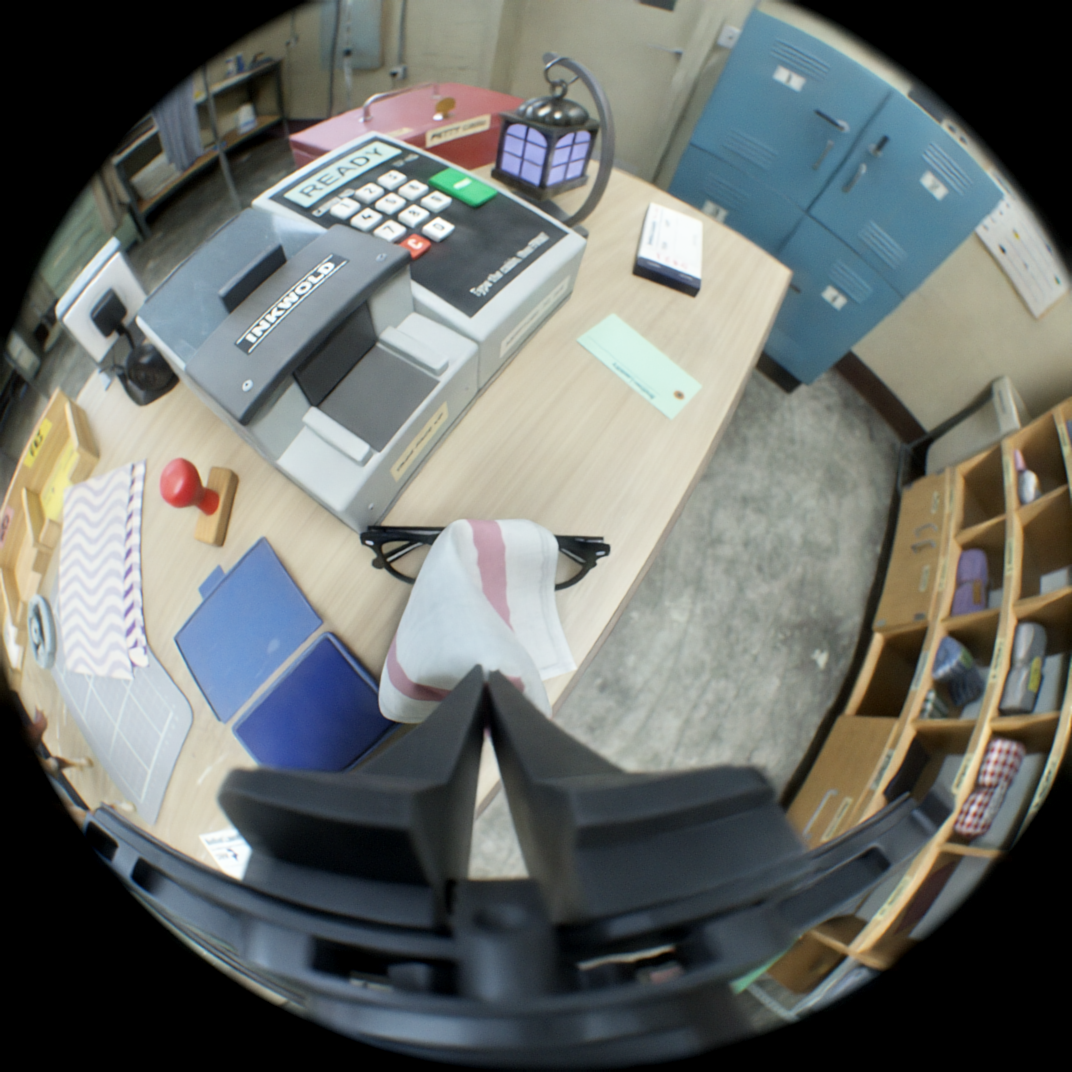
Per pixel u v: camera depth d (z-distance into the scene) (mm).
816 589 1327
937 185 448
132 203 978
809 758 1146
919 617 998
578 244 264
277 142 1737
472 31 875
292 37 760
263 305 160
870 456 1564
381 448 204
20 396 837
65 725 137
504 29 861
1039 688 418
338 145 268
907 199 568
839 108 467
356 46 942
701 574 1272
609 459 299
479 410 295
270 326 157
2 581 114
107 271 159
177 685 200
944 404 1314
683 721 1136
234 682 205
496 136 353
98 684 171
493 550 219
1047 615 487
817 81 427
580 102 1267
